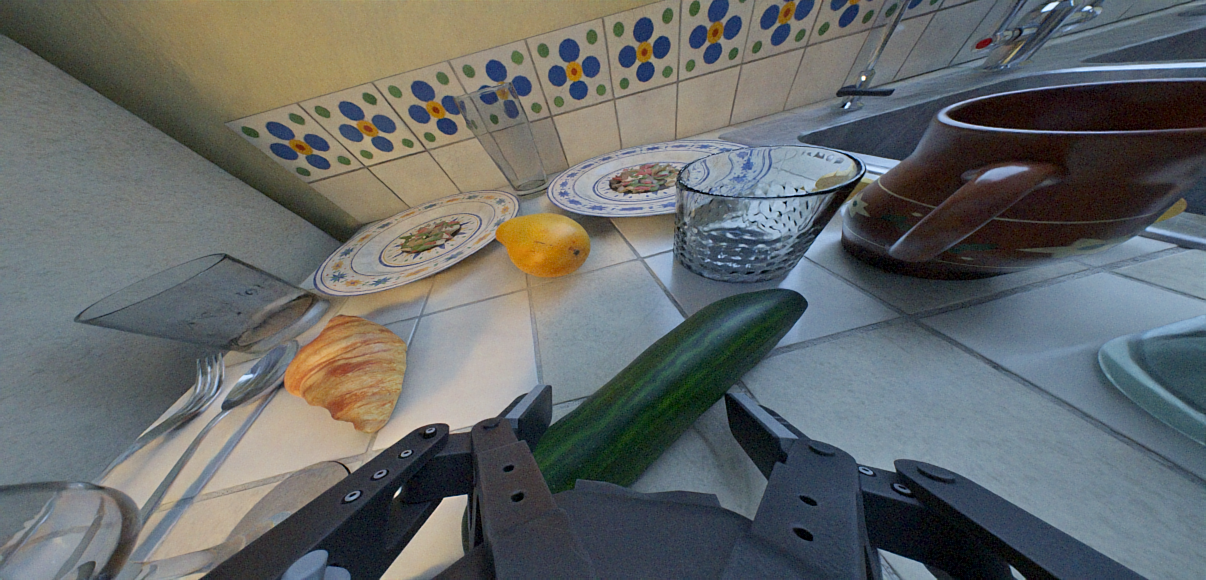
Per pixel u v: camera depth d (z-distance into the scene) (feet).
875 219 0.443
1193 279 0.377
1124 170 0.265
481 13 0.945
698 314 0.417
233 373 0.688
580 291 0.645
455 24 0.954
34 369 0.584
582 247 0.613
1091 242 0.318
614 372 0.458
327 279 0.862
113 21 0.803
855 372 0.378
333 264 0.957
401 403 0.503
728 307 0.396
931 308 0.426
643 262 0.685
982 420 0.310
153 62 0.884
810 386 0.377
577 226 0.626
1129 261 0.419
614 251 0.749
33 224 0.653
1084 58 1.115
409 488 0.225
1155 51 1.153
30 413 0.561
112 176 0.805
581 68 1.109
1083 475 0.263
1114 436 0.280
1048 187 0.301
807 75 1.324
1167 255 0.414
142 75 0.902
